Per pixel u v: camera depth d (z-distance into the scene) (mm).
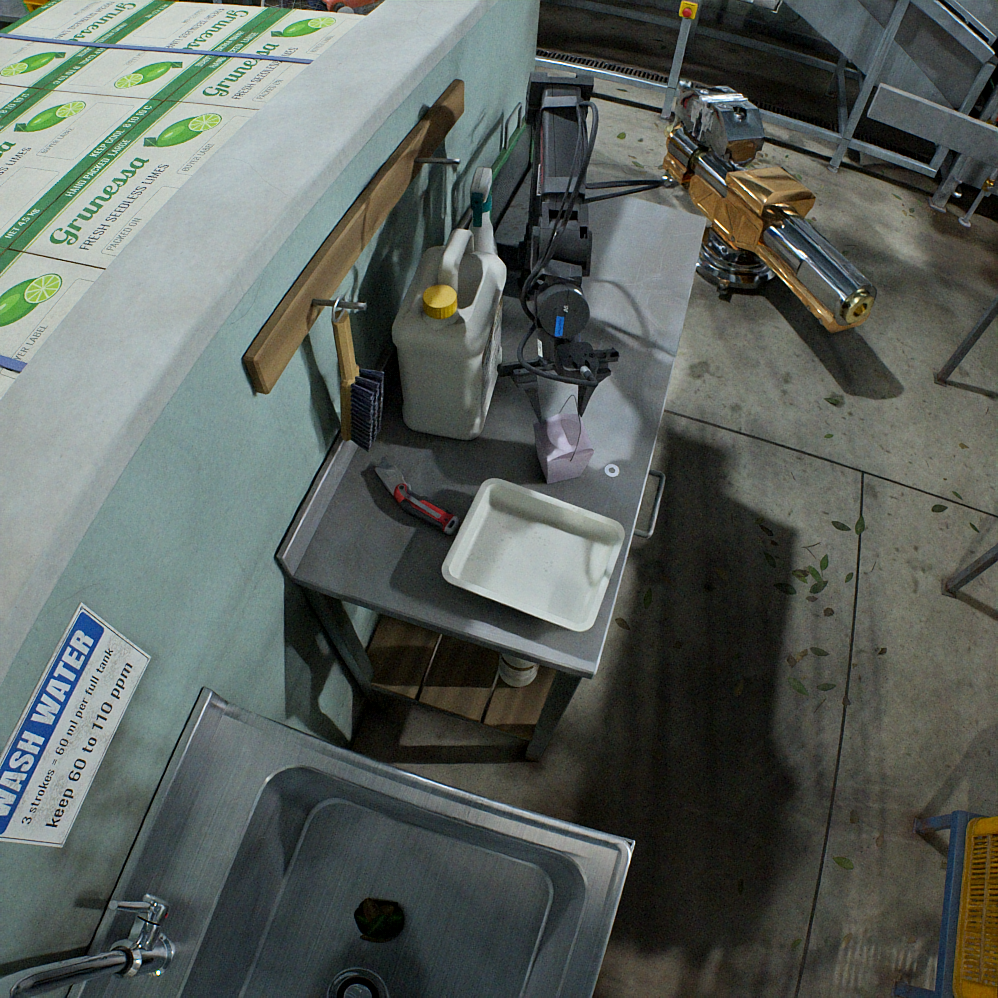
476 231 1069
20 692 465
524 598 946
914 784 1630
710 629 1831
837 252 2046
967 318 2556
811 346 2384
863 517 2037
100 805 605
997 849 1249
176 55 1114
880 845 1548
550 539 993
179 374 563
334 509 1001
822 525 2013
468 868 947
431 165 1022
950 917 1286
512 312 1216
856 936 1435
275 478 840
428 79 892
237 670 872
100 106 1019
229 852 739
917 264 2701
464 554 968
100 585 545
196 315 570
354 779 797
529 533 996
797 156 3042
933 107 1956
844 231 2762
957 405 2304
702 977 1388
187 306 575
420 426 1053
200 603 733
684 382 2254
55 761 520
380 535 985
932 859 1529
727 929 1446
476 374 942
